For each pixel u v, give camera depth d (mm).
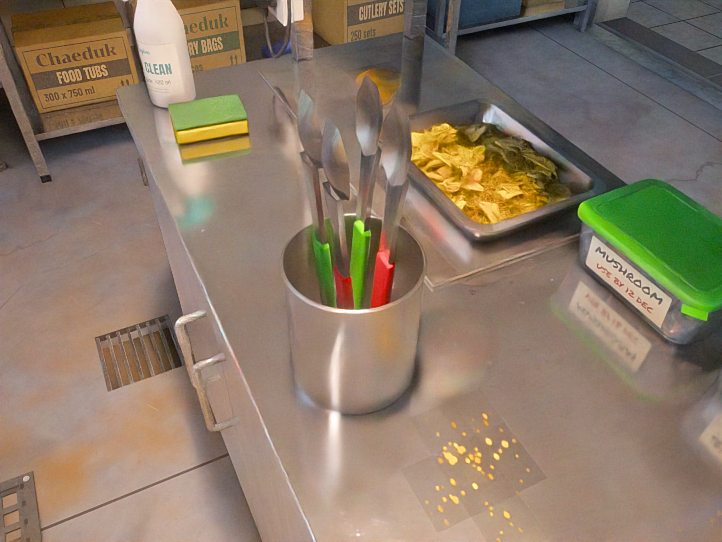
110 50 2193
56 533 1337
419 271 536
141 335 1739
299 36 1036
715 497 510
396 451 536
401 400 574
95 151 2395
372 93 453
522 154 798
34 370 1646
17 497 1389
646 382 592
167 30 872
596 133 2542
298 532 648
